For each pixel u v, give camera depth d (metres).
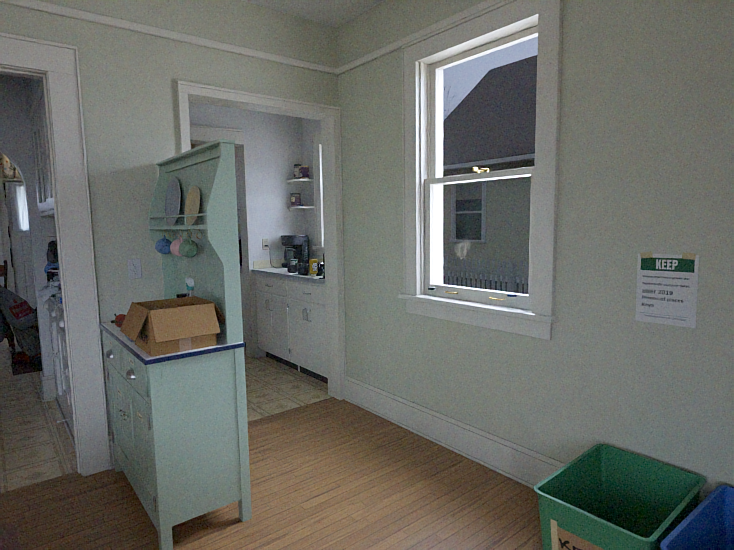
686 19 1.768
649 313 1.949
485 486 2.452
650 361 1.963
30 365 4.768
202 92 2.854
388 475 2.575
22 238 6.892
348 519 2.199
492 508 2.264
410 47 2.847
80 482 2.558
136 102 2.654
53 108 2.403
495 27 2.381
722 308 1.754
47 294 3.284
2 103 3.472
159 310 1.908
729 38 1.673
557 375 2.295
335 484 2.495
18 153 3.552
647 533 1.944
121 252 2.665
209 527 2.158
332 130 3.467
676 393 1.897
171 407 1.954
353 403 3.593
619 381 2.068
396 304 3.166
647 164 1.911
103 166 2.578
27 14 2.325
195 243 2.353
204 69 2.870
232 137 4.539
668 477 1.885
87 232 2.538
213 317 2.020
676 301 1.869
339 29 3.402
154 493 1.988
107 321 2.648
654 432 1.974
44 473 2.659
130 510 2.298
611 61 1.985
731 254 1.720
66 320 2.556
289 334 4.352
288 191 4.976
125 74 2.610
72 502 2.373
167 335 1.886
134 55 2.630
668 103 1.836
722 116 1.707
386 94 3.074
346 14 3.206
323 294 3.830
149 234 2.697
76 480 2.579
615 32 1.964
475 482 2.491
